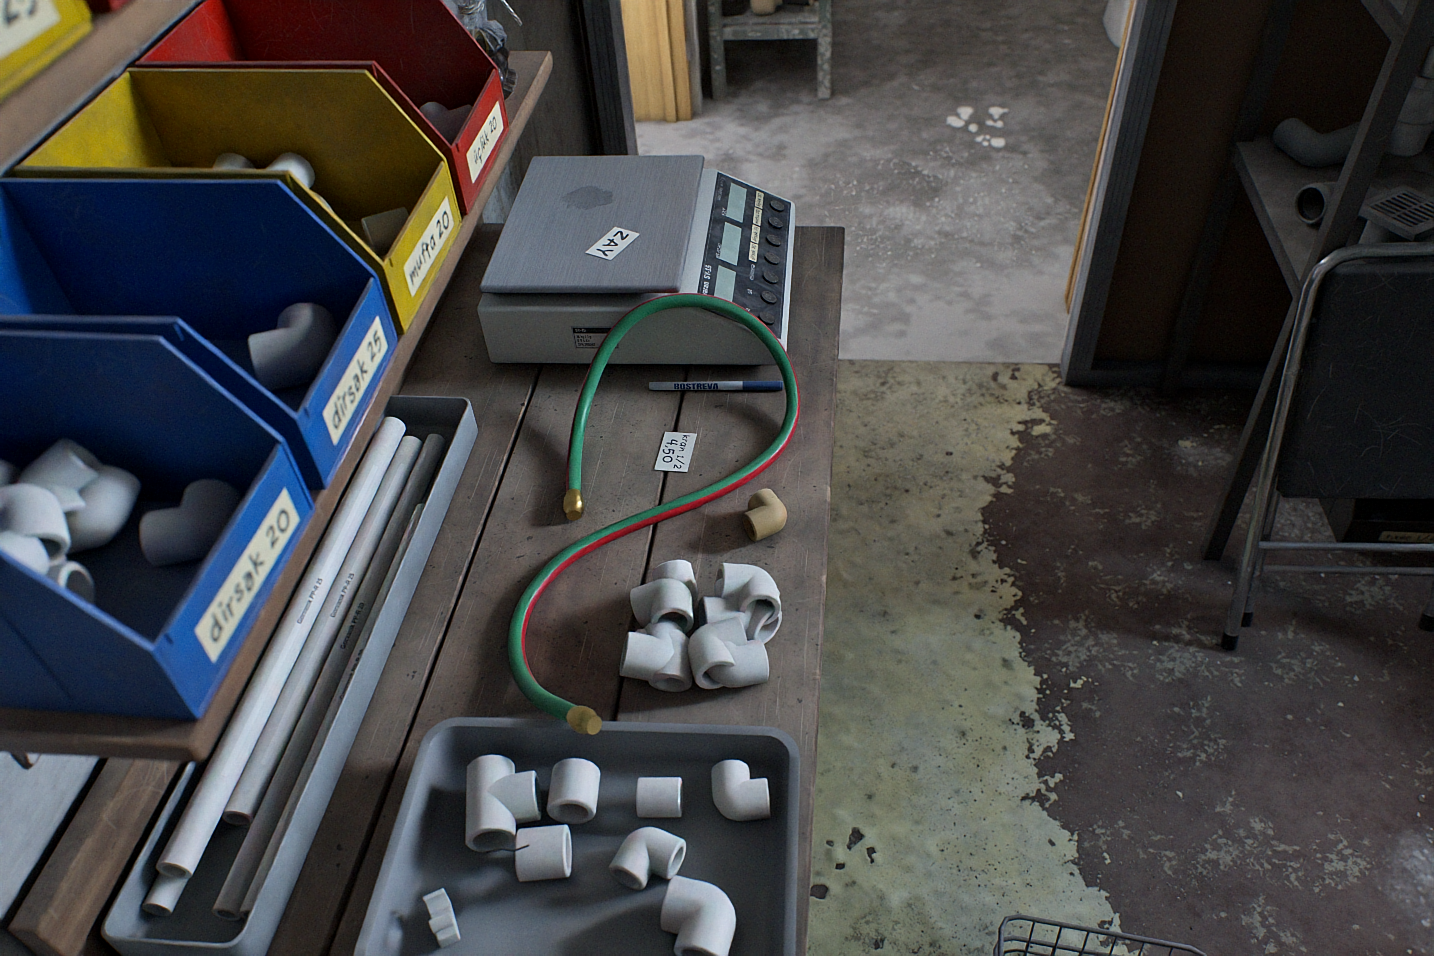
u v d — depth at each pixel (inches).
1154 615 76.38
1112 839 64.91
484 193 35.24
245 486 24.35
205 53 34.44
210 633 21.00
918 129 128.75
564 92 76.98
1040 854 64.48
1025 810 66.50
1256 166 73.99
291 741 34.44
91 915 29.75
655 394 46.99
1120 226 83.64
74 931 29.14
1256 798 66.30
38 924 27.91
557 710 33.42
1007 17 149.54
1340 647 73.68
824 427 44.84
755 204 52.90
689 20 127.19
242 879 31.26
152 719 20.99
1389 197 64.65
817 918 62.51
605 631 37.92
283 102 31.09
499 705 35.99
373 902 29.99
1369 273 60.74
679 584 36.67
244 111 31.43
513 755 34.28
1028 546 81.55
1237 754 68.44
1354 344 62.54
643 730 33.35
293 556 23.98
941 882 63.60
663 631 35.66
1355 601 76.28
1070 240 110.26
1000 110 130.76
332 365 25.21
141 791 31.54
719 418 45.62
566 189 51.25
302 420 23.99
